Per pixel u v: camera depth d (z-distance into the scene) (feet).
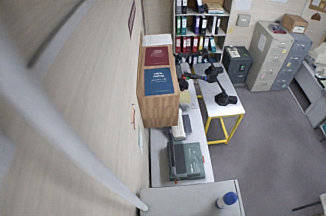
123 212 1.916
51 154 0.759
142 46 5.354
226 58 10.356
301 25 7.948
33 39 0.646
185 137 5.916
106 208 1.394
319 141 8.563
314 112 9.040
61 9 0.865
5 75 0.322
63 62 0.929
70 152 0.643
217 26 8.513
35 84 0.420
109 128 1.787
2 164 0.399
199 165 5.270
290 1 7.942
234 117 10.068
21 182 0.522
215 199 2.709
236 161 8.377
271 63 9.302
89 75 1.331
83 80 1.214
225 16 8.517
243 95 11.121
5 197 0.424
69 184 0.881
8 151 0.434
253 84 10.765
